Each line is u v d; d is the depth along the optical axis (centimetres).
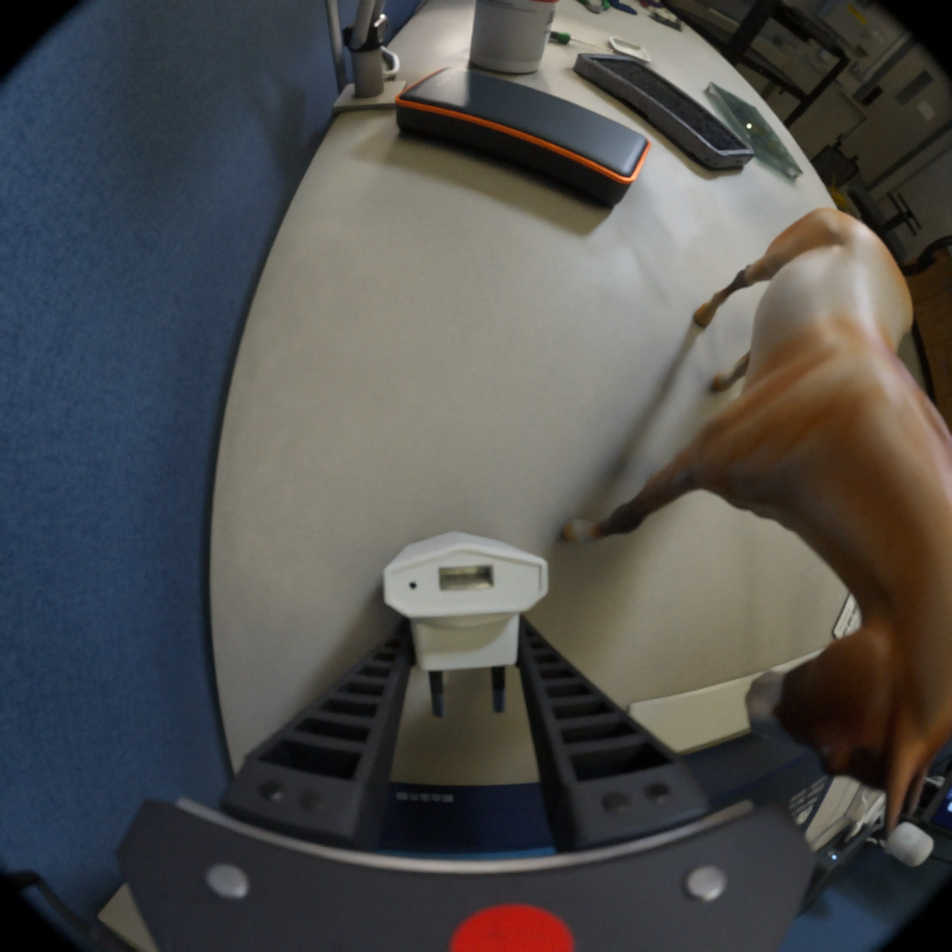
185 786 11.2
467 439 16.1
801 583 17.5
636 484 16.7
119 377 10.0
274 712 13.9
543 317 17.0
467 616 9.1
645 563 16.4
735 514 17.2
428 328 16.4
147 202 8.2
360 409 15.7
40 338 5.4
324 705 7.1
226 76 7.9
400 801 12.6
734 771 12.6
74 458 8.0
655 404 17.2
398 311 16.3
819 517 5.2
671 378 17.5
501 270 17.1
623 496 16.6
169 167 8.4
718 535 17.0
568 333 17.1
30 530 5.7
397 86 17.6
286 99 14.0
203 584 17.4
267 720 13.8
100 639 8.6
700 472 8.2
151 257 9.9
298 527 14.9
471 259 17.0
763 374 7.7
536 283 17.2
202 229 12.7
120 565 10.6
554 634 15.6
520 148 16.3
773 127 25.5
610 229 18.2
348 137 17.2
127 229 7.8
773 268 9.9
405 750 14.4
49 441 6.6
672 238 18.7
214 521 14.5
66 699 5.8
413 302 16.4
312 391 15.6
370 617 14.9
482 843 10.1
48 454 6.6
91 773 5.4
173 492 14.7
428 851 9.7
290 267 16.0
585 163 15.6
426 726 14.6
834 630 17.4
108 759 6.8
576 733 6.7
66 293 6.0
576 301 17.3
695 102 19.8
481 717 14.9
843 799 16.9
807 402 5.7
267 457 15.1
